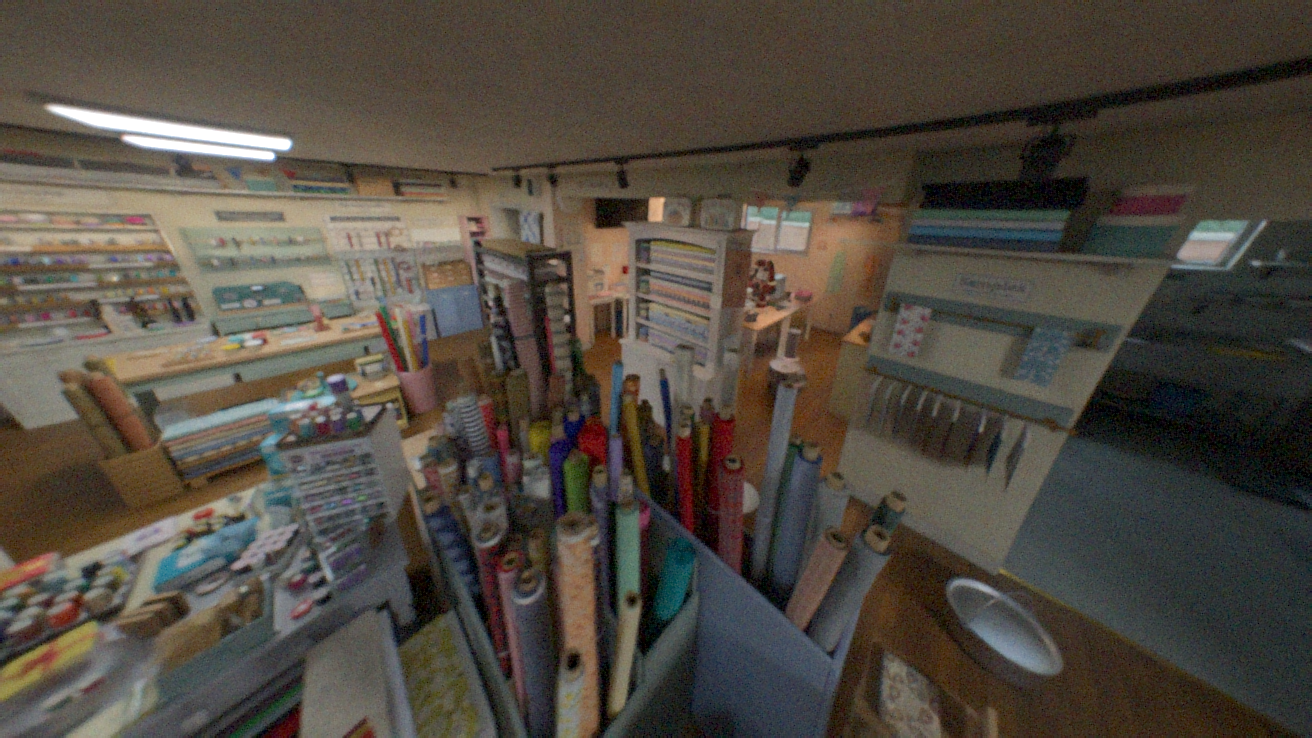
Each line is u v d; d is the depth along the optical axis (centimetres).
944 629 195.3
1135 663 191.7
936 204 182.7
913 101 94.2
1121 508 279.1
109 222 362.9
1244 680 192.4
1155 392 380.6
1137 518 271.9
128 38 77.0
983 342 200.5
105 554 145.0
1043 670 166.4
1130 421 386.6
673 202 285.7
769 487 119.3
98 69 102.9
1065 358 181.7
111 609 134.6
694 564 126.9
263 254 434.5
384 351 503.8
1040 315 182.2
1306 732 179.7
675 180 294.3
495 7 50.8
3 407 364.2
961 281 200.2
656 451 143.2
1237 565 246.3
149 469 264.7
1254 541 264.0
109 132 259.9
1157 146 153.3
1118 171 159.8
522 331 172.4
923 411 228.5
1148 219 143.7
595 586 110.8
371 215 491.4
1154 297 387.1
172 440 265.6
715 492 137.7
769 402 396.1
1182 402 367.4
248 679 124.5
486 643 126.7
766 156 210.9
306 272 463.5
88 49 87.3
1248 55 77.1
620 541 112.9
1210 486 307.6
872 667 114.9
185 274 394.8
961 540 232.1
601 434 138.0
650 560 148.9
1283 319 352.0
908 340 220.1
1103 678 184.5
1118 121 129.2
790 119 114.0
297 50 72.5
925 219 187.3
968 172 189.1
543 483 124.0
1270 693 189.6
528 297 188.5
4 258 345.3
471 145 195.3
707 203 262.7
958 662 183.1
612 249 573.3
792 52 63.1
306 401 180.0
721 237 258.7
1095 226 156.1
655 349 344.6
